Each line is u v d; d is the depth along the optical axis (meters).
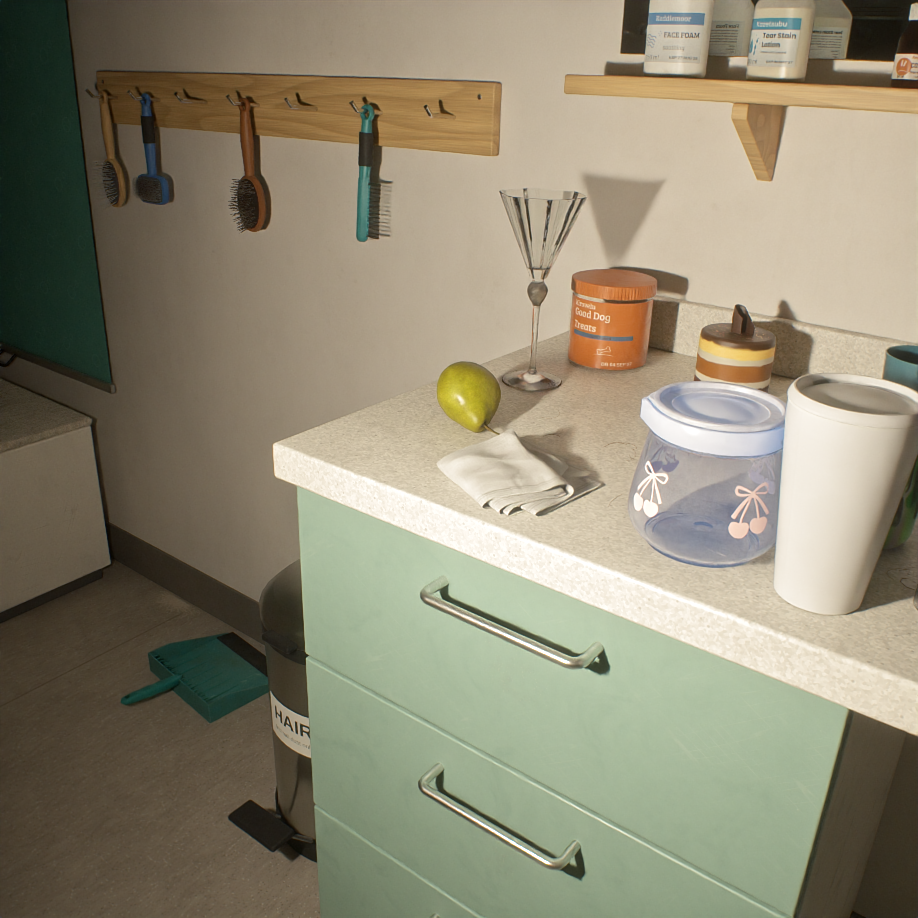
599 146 1.191
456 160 1.339
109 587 2.271
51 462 2.083
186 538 2.145
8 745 1.731
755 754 0.660
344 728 0.980
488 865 0.898
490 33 1.239
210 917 1.393
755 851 0.687
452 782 0.892
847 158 1.008
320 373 1.670
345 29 1.391
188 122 1.656
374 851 1.020
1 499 2.006
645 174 1.164
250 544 1.983
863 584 0.611
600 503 0.772
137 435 2.141
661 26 0.995
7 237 2.204
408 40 1.326
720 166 1.100
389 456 0.852
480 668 0.816
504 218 1.318
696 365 1.038
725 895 0.719
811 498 0.587
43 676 1.932
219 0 1.540
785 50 0.924
